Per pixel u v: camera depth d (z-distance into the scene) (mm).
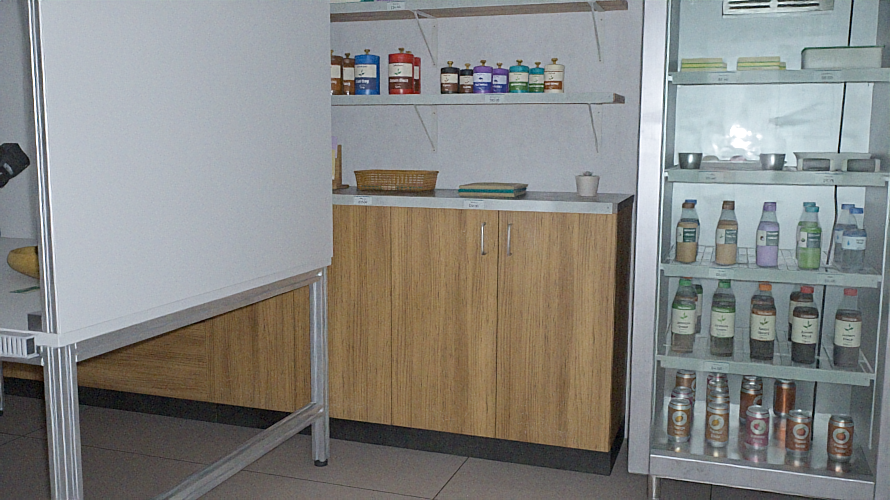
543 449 2803
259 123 2296
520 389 2745
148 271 1895
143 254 1876
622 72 2933
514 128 3083
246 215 2258
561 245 2642
